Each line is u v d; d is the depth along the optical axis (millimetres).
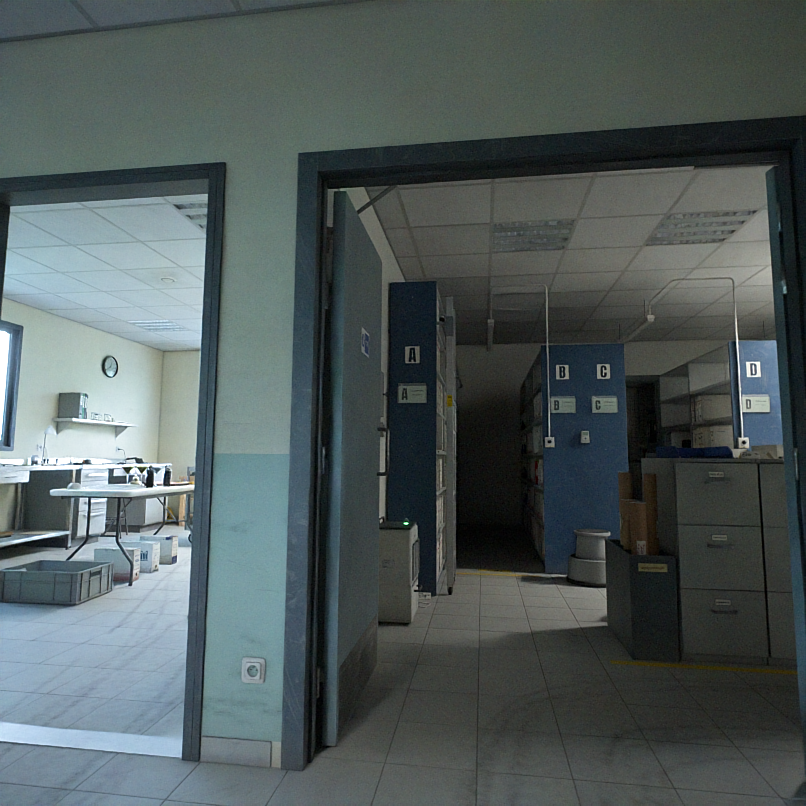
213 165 2093
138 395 8420
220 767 1832
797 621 1831
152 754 1903
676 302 6054
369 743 1993
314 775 1790
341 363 2098
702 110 1863
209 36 2170
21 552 5843
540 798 1678
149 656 2841
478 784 1748
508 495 8049
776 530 2815
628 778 1787
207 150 2118
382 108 2032
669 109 1879
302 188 2031
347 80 2064
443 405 5260
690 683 2552
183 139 2138
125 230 4234
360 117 2040
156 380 8888
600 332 7507
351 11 2092
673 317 6680
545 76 1955
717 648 2797
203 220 4040
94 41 2245
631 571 2893
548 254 4664
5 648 2943
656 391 6870
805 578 1812
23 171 2228
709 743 2013
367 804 1643
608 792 1711
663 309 6336
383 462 4131
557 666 2749
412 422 4259
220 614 1916
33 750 1928
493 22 2005
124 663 2743
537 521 5909
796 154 1823
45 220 4065
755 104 1840
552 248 4553
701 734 2078
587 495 4969
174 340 8235
